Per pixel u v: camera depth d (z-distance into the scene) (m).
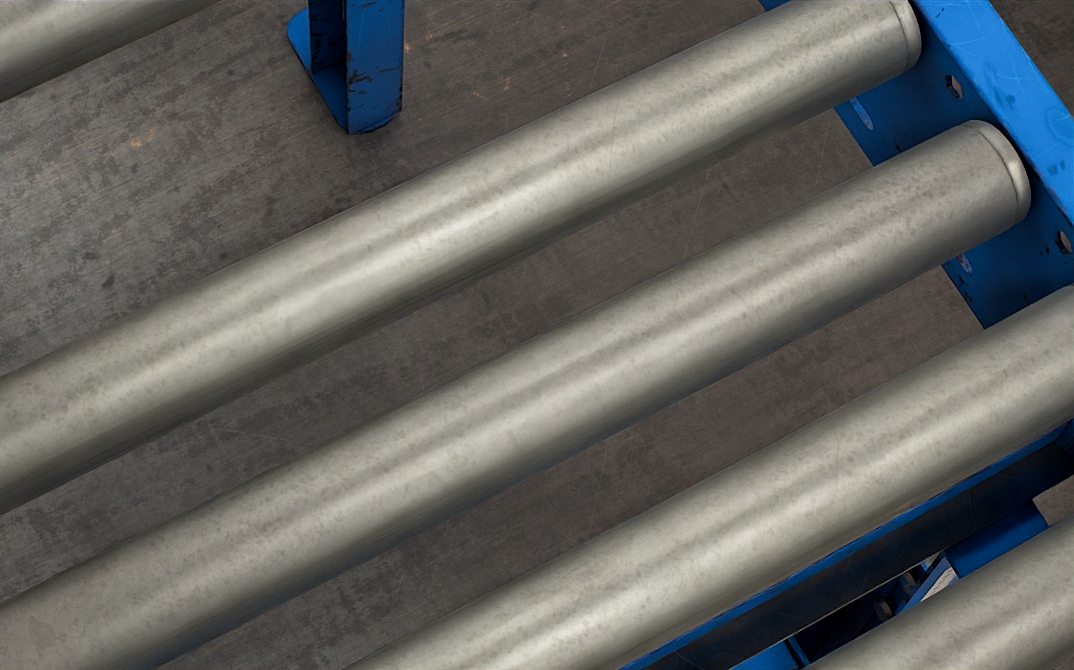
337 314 0.916
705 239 1.761
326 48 1.767
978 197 0.946
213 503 0.882
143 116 1.775
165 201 1.749
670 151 0.951
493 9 1.828
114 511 1.653
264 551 0.870
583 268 1.746
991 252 1.031
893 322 1.743
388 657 0.861
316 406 1.692
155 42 1.801
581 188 0.940
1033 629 0.874
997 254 1.026
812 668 0.874
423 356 1.712
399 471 0.883
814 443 0.900
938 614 0.877
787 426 1.706
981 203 0.947
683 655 1.010
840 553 0.998
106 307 1.713
